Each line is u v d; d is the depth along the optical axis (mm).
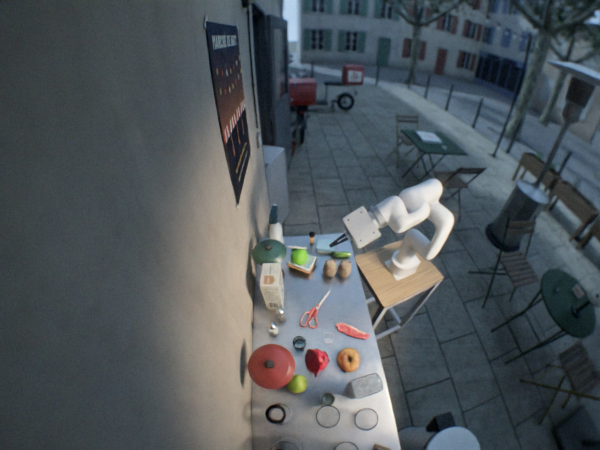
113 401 134
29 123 91
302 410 625
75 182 147
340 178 3338
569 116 1291
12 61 66
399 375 1384
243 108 944
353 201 2937
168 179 336
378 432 552
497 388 1158
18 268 82
